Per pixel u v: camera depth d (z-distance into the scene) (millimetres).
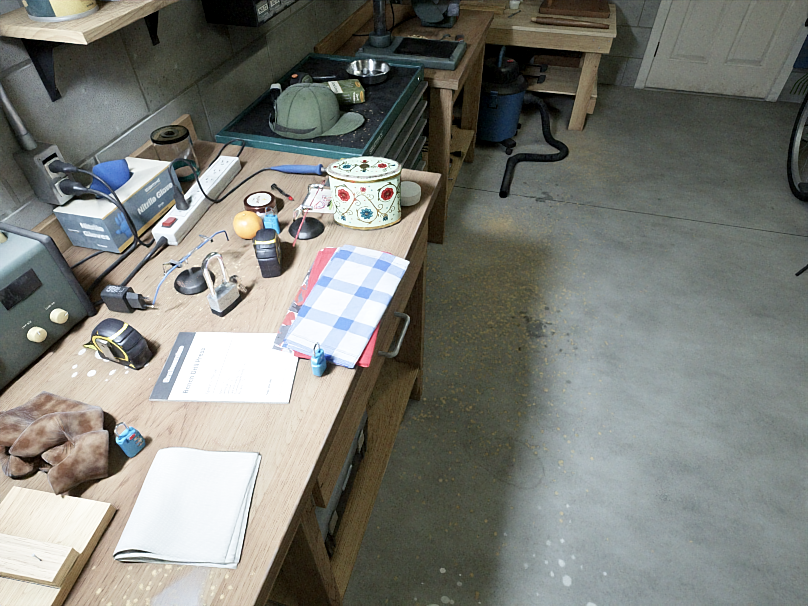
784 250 2453
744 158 3072
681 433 1756
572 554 1480
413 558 1475
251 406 778
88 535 625
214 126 1482
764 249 2460
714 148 3161
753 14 3339
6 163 919
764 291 2253
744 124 3387
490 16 2465
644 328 2102
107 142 1128
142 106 1203
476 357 2001
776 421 1787
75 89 1025
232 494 673
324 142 1417
